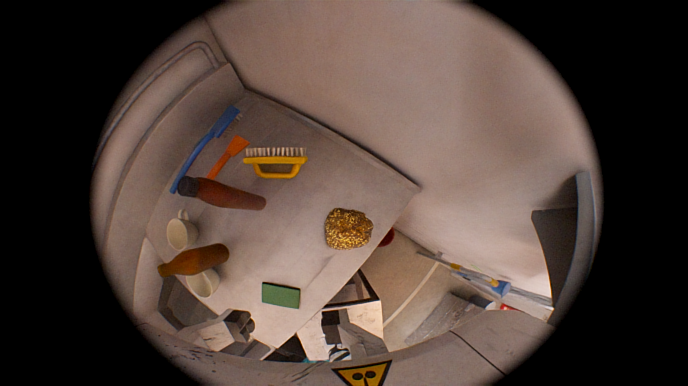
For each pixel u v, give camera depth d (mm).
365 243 345
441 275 1235
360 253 364
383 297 1152
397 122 240
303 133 392
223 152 359
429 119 193
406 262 1219
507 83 72
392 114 229
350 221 337
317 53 166
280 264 339
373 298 556
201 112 296
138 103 115
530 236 212
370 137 331
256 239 341
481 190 244
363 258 363
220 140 364
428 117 190
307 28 117
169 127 229
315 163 384
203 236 322
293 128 392
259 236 343
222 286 307
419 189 373
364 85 198
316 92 271
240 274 321
